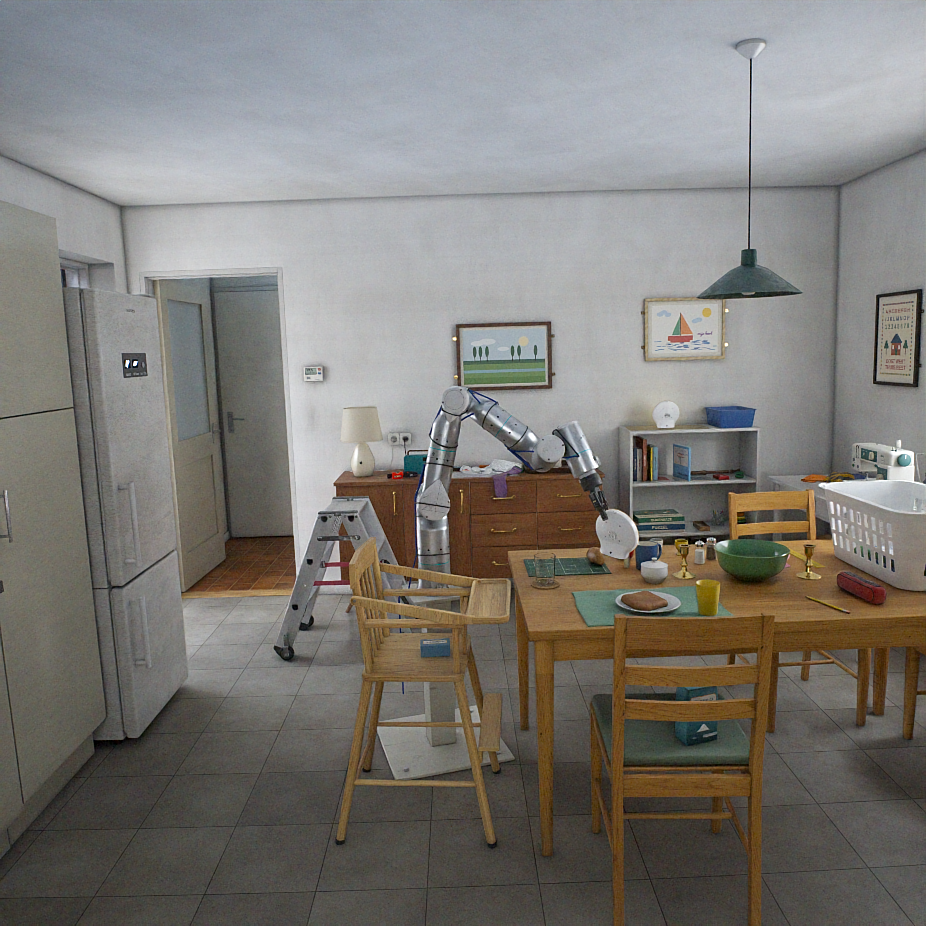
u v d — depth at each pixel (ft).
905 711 9.624
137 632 10.140
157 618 10.827
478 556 14.874
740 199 15.377
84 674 9.365
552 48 7.909
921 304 12.794
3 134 10.134
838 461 15.853
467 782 7.853
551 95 9.403
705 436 15.965
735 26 7.454
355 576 7.732
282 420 21.245
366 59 8.052
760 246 15.511
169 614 11.278
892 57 8.347
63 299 9.254
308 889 7.285
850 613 7.393
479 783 7.811
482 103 9.635
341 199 15.278
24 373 8.272
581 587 8.495
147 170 12.423
